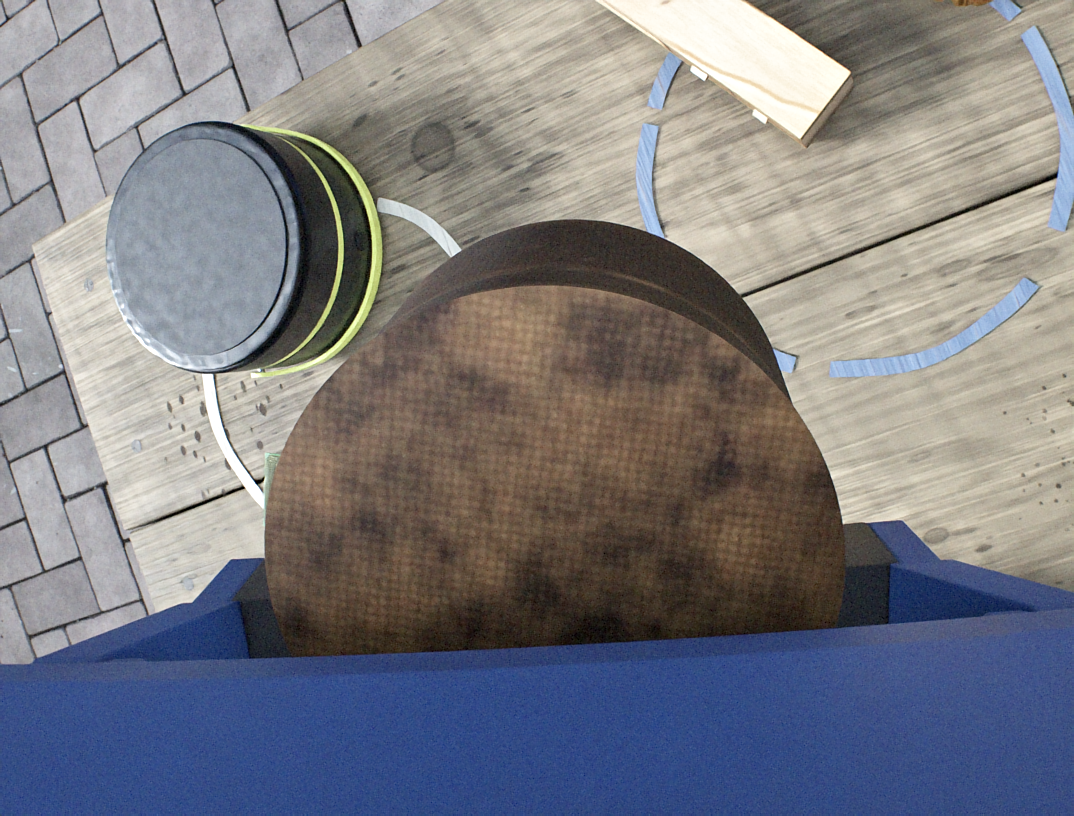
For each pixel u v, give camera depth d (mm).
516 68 442
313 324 444
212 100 1459
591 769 62
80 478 1629
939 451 392
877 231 393
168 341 445
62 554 1663
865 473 404
